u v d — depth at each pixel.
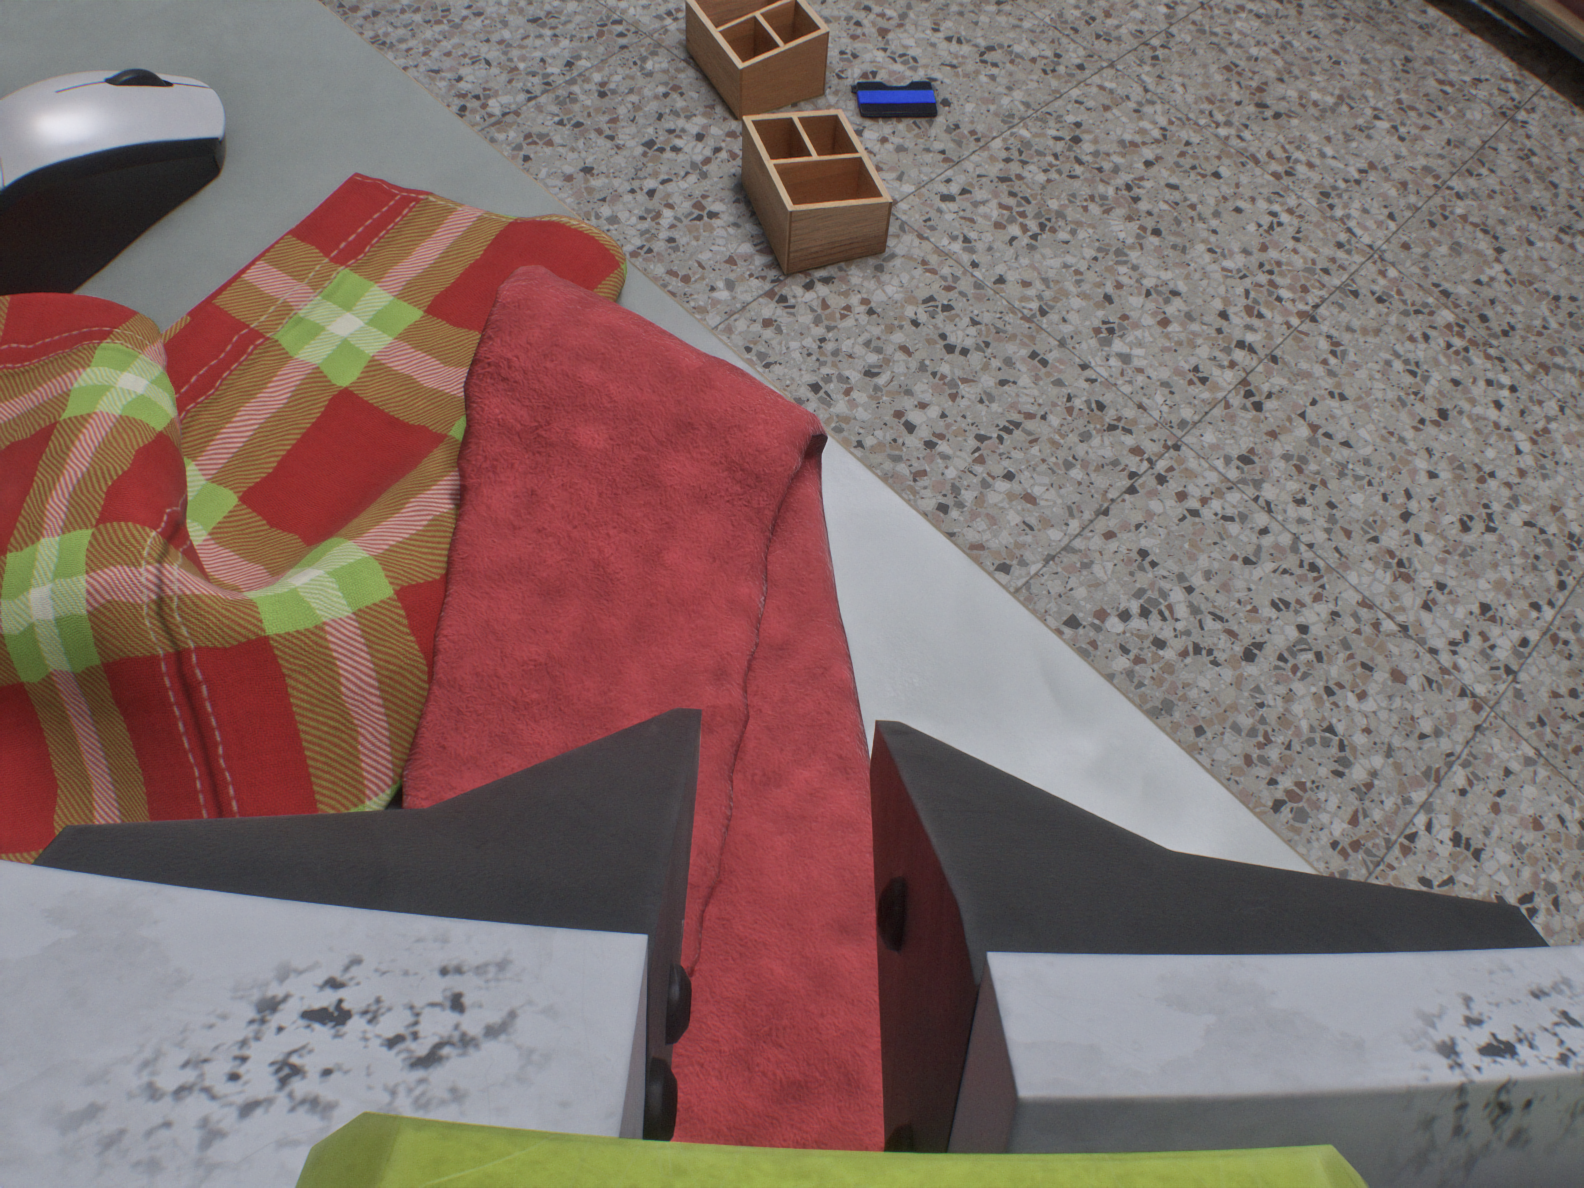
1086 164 1.417
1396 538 1.198
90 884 0.063
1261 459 1.234
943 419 1.238
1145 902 0.075
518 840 0.080
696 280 1.308
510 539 0.245
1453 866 1.041
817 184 1.311
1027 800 0.099
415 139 0.325
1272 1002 0.062
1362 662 1.133
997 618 0.265
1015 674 0.259
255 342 0.286
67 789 0.229
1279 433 1.250
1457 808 1.067
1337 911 0.074
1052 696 0.257
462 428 0.264
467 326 0.285
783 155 1.353
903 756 0.112
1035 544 1.177
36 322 0.280
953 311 1.302
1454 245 1.397
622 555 0.250
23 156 0.274
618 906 0.071
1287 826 1.056
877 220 1.286
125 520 0.223
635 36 1.492
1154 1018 0.060
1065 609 1.146
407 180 0.318
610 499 0.252
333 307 0.293
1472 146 1.488
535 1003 0.059
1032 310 1.308
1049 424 1.241
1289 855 0.243
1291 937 0.071
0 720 0.233
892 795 0.109
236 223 0.310
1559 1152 0.058
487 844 0.078
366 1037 0.055
